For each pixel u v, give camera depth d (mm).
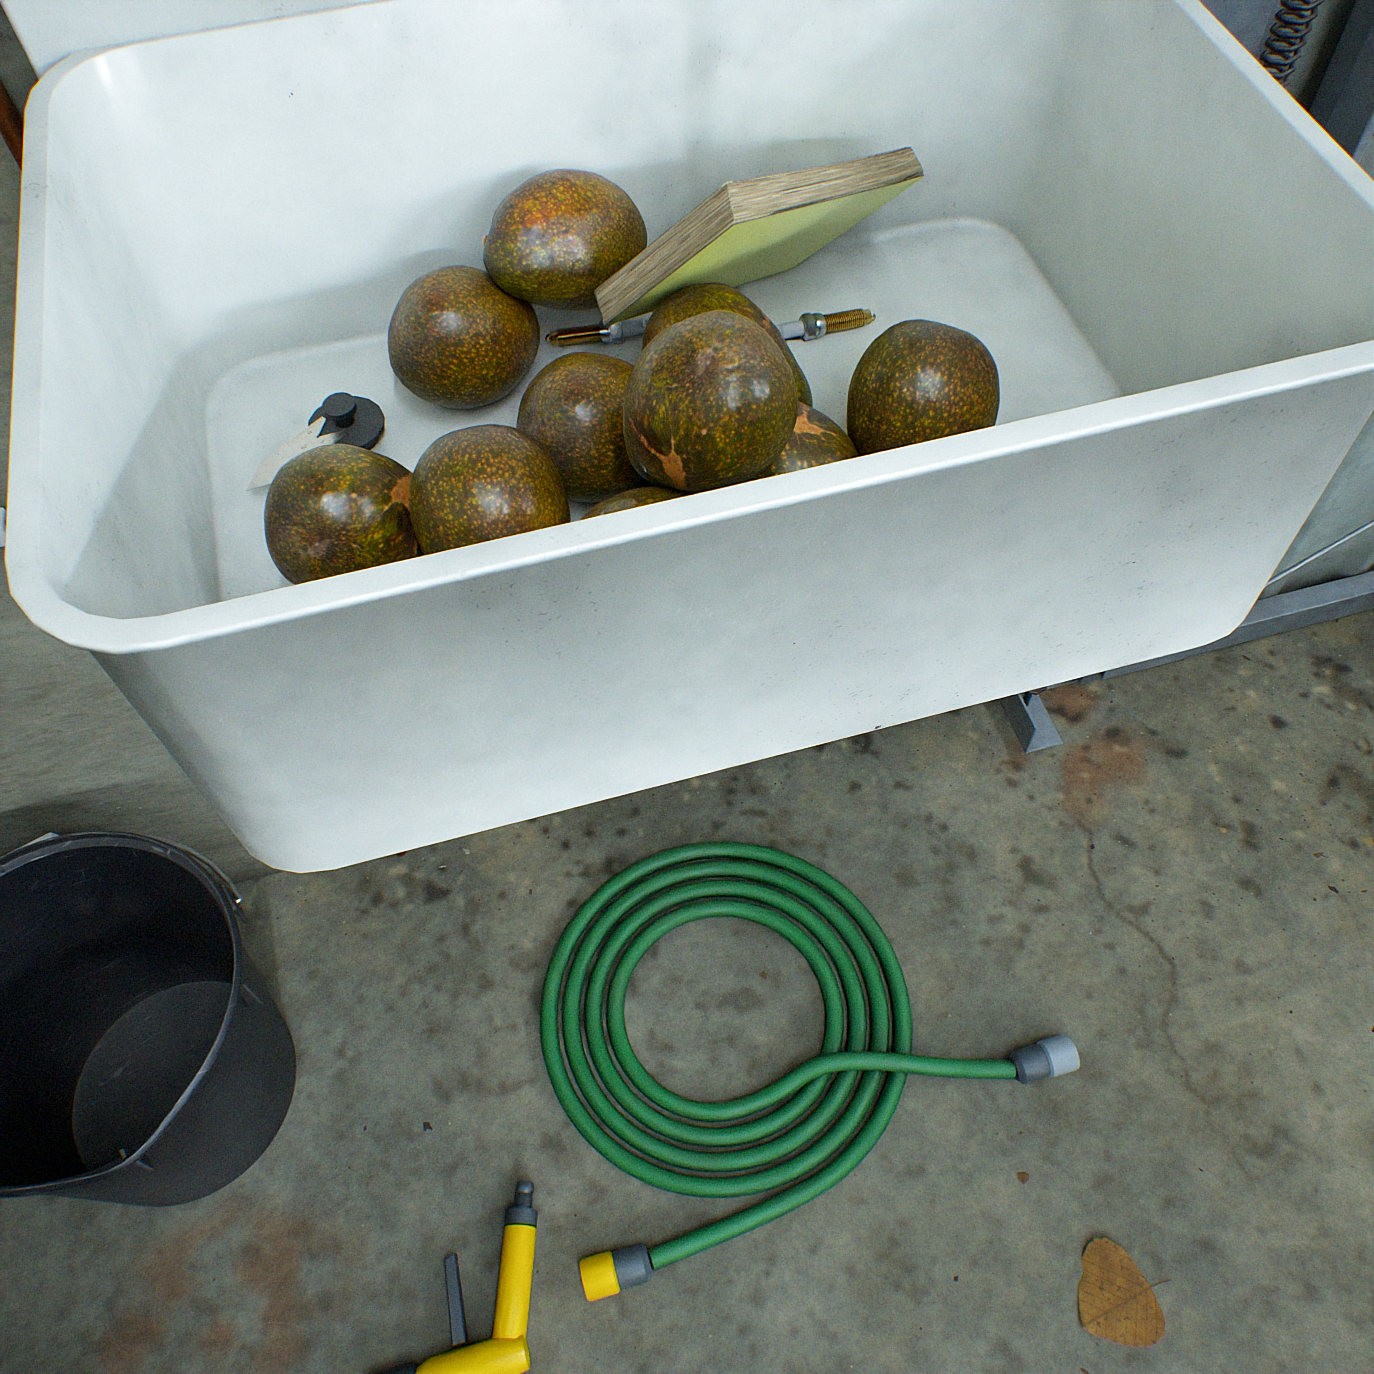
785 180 573
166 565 523
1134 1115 1086
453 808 507
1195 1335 991
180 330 645
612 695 469
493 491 525
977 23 647
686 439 493
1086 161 642
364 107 595
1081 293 679
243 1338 1008
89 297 508
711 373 483
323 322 690
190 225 619
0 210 610
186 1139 918
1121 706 1319
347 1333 1008
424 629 404
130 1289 1031
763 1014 1145
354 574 374
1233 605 549
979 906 1198
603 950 1168
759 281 728
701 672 473
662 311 611
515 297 637
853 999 1134
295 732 432
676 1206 1055
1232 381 410
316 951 1191
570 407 568
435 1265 1035
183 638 364
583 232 609
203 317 658
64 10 528
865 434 570
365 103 594
